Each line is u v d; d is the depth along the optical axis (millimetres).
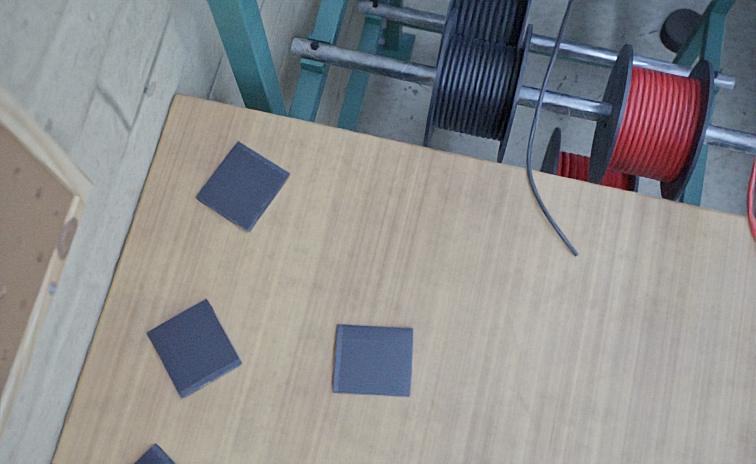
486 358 602
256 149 647
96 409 593
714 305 612
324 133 650
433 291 615
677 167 883
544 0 1704
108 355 603
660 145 871
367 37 1314
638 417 590
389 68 922
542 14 1695
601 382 597
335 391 589
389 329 601
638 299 613
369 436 587
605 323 608
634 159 885
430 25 1303
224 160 638
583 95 1645
